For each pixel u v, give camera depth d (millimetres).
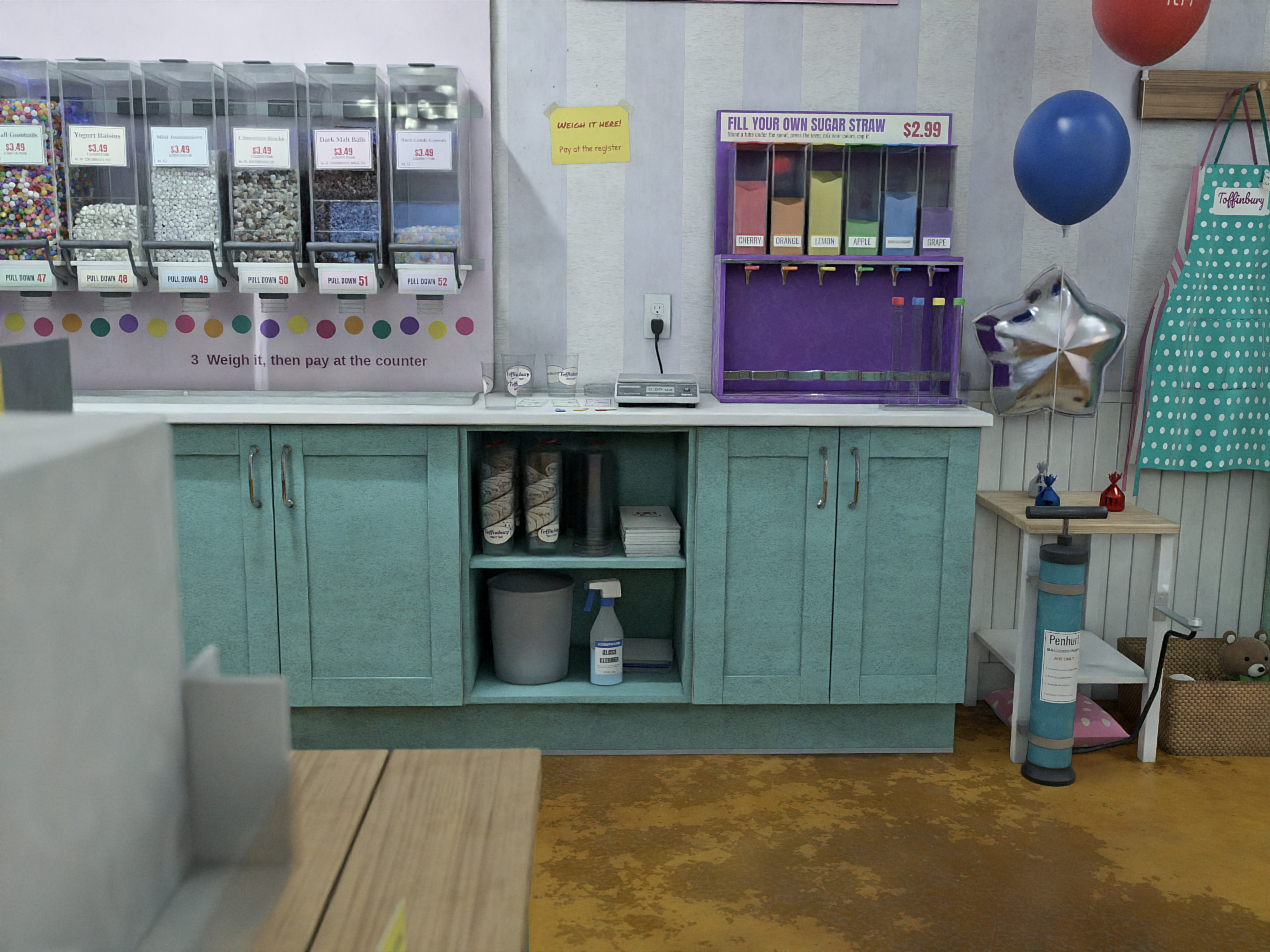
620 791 2720
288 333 3061
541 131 3033
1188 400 3103
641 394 2789
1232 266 3023
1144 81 2793
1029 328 2978
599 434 3135
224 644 2785
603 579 2920
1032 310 2997
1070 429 3212
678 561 2820
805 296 3072
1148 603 3303
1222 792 2746
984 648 3305
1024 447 3216
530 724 2907
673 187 3070
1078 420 3208
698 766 2862
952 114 3012
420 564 2772
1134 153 3102
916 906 2236
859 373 2993
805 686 2851
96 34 2922
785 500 2781
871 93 3050
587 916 2191
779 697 2853
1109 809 2652
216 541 2743
